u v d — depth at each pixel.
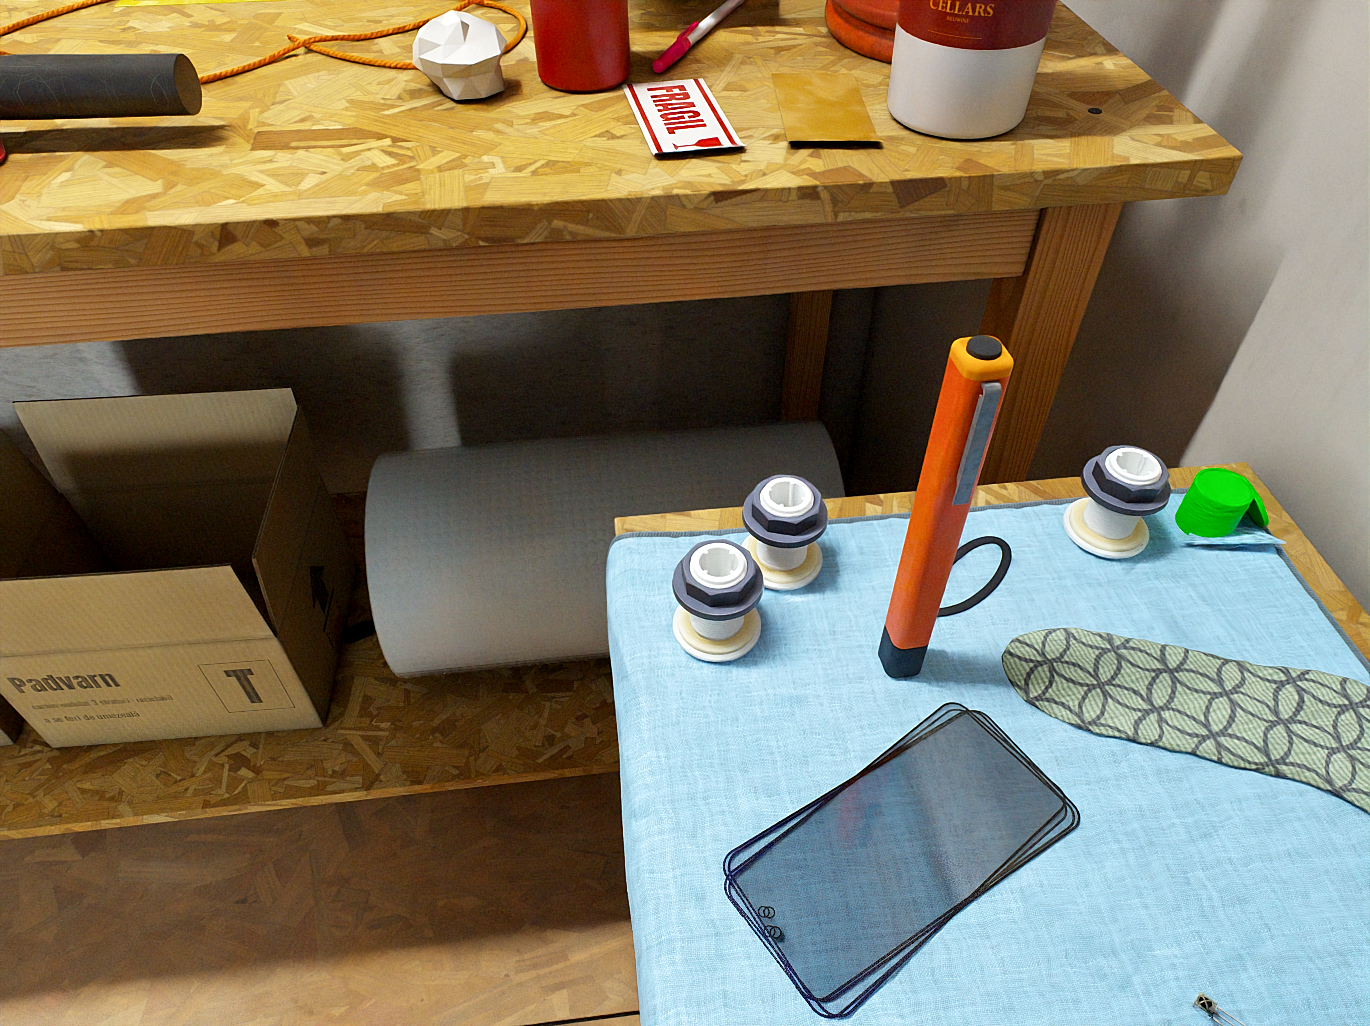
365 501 1.325
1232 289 0.572
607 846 1.158
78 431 1.046
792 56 0.578
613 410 1.384
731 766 0.415
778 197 0.465
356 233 0.453
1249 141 0.547
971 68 0.465
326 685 1.082
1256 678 0.442
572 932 1.087
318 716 1.053
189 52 0.589
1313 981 0.353
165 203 0.453
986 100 0.476
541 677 1.115
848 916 0.369
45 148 0.495
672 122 0.511
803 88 0.542
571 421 1.390
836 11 0.591
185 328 0.529
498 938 1.083
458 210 0.451
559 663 1.129
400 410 1.339
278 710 1.037
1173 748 0.418
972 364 0.316
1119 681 0.442
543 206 0.454
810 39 0.598
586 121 0.515
